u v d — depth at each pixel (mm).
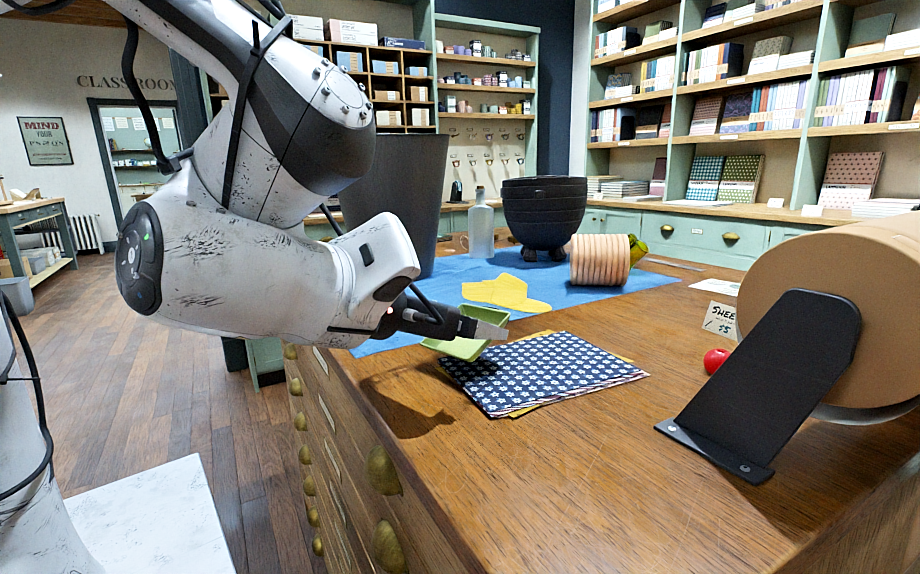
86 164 6465
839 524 311
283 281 309
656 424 413
